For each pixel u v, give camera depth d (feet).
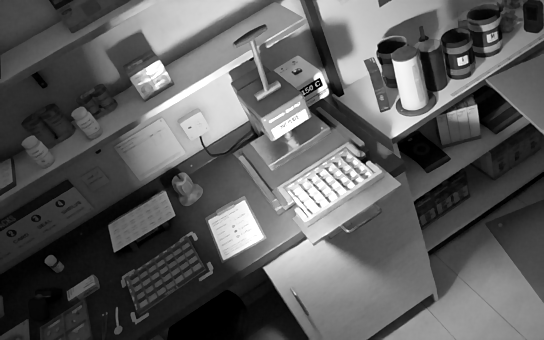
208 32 5.817
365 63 6.116
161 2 5.427
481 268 7.390
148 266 5.581
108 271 5.831
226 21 5.843
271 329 7.951
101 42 5.369
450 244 7.864
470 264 7.499
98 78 5.545
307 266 5.581
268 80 5.627
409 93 5.926
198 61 5.555
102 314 5.342
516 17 6.408
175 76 5.498
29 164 5.277
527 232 7.483
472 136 7.087
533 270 7.038
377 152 5.607
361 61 6.881
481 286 7.194
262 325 8.064
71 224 6.303
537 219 7.575
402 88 5.931
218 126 6.501
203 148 6.571
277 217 5.455
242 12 5.871
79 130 5.416
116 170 6.196
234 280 5.142
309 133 5.660
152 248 5.837
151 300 5.250
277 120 5.224
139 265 5.712
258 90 5.553
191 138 6.276
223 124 6.518
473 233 7.854
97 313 5.415
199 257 5.455
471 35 5.988
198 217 5.930
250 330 8.079
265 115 5.156
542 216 7.580
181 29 5.666
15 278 6.288
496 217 7.907
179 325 6.323
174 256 5.522
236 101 6.430
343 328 6.500
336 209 5.019
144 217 6.025
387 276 6.337
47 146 5.324
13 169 5.258
